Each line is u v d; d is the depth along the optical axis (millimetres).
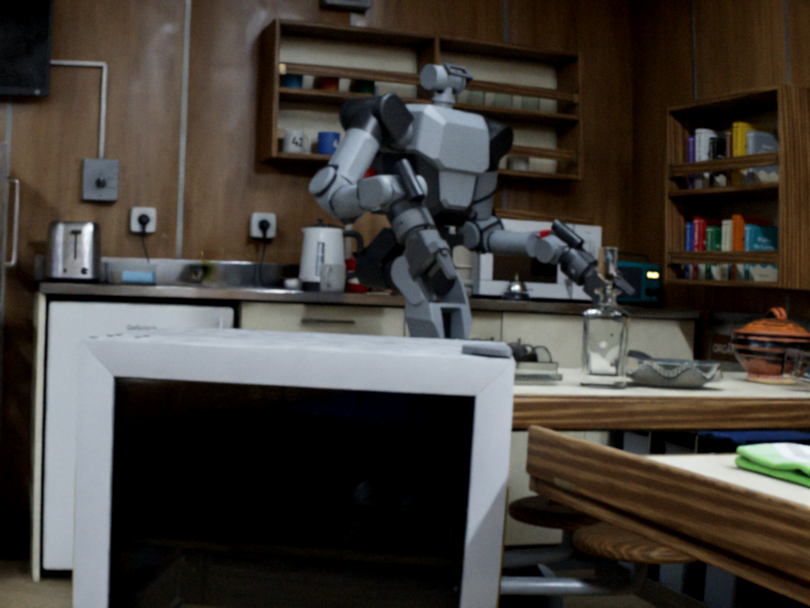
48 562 3677
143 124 4210
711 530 912
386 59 4312
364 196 2659
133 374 1376
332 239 4002
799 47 3340
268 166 4282
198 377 1358
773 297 3538
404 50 4319
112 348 1380
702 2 3910
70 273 3784
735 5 3695
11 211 4165
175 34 4206
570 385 2340
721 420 2152
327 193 2835
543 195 4439
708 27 3883
